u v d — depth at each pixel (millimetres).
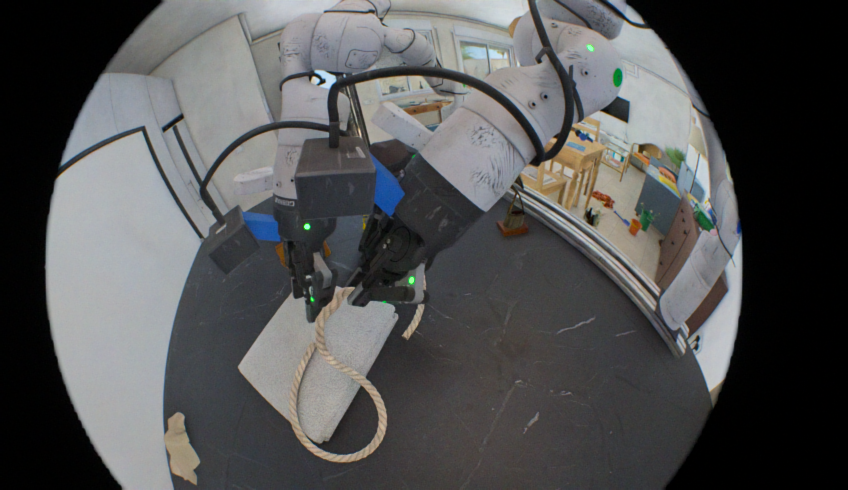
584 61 53
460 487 178
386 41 315
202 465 187
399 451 233
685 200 479
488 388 271
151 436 160
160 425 219
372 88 2470
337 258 530
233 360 373
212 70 840
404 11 1662
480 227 510
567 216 439
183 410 276
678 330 140
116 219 269
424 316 379
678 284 143
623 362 207
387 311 354
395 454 231
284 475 208
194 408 285
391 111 122
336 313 369
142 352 291
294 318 377
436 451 224
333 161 115
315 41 112
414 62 397
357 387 292
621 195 1744
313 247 219
